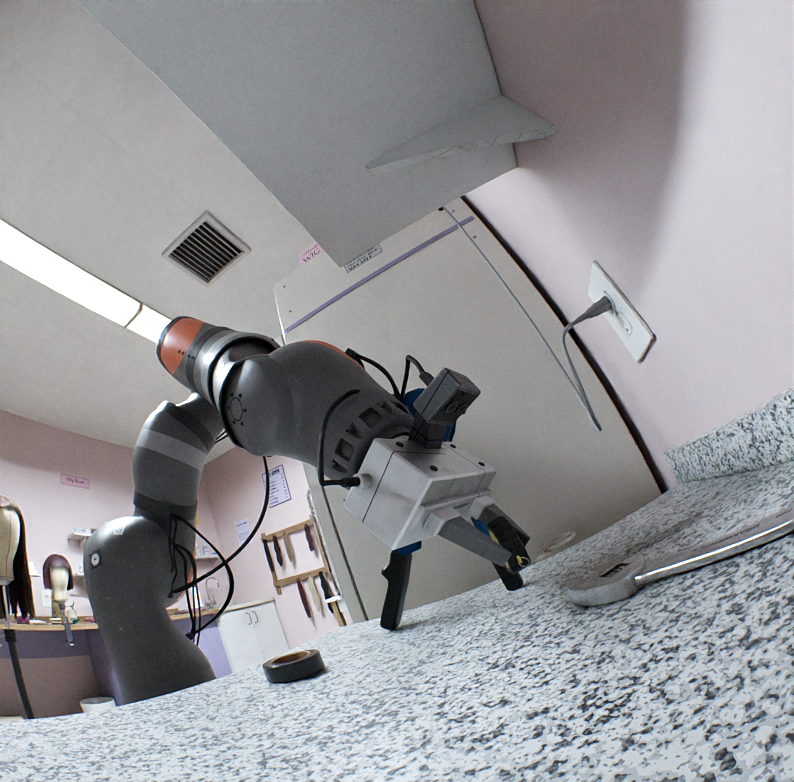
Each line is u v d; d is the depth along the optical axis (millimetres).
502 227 708
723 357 221
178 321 582
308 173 367
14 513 730
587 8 132
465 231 736
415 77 299
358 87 294
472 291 728
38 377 1836
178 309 1985
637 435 522
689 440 330
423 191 441
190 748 107
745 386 201
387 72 287
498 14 218
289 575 3038
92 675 1438
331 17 220
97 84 794
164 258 1620
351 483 237
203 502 3637
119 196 1253
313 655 262
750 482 177
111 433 2749
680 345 288
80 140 942
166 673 338
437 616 358
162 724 139
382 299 818
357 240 480
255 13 195
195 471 562
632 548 246
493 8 215
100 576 364
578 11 141
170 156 1225
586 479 520
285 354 351
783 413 142
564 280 540
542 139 332
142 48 179
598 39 150
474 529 230
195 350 520
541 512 534
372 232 477
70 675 1284
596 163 268
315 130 324
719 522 162
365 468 258
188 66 215
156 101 989
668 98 136
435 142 348
